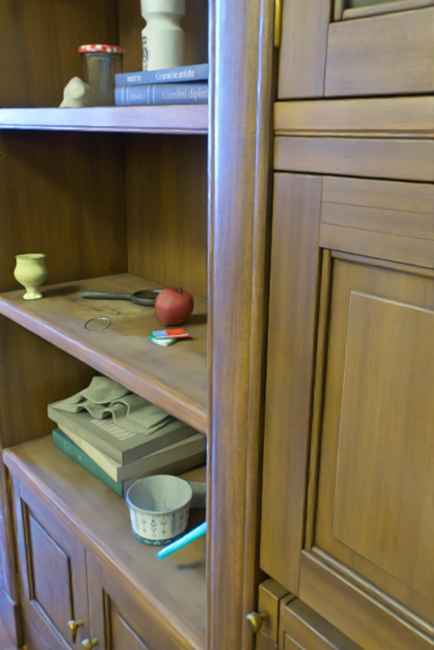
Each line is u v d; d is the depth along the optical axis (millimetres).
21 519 1375
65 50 1240
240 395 662
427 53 443
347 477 588
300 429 618
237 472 692
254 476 678
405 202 478
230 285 639
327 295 565
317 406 600
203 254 1225
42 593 1371
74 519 1124
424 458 516
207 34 1095
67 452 1334
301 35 525
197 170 1189
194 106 650
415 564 545
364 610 599
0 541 1487
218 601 775
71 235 1344
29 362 1354
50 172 1280
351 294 542
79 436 1269
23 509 1364
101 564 1052
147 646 1015
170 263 1320
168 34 1017
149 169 1313
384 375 531
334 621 635
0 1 1143
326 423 604
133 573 991
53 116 896
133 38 1268
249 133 578
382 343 526
